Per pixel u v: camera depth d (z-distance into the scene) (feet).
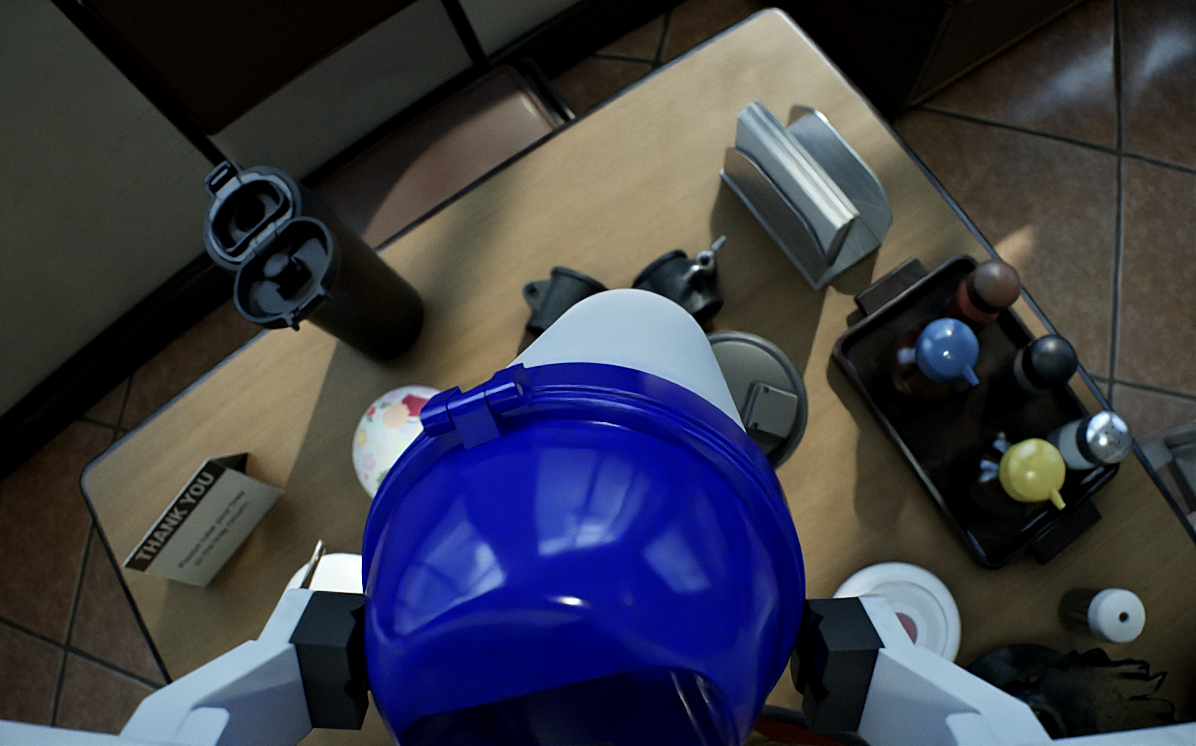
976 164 4.308
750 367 1.407
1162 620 1.626
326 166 4.265
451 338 1.956
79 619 4.426
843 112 1.952
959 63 3.913
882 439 1.789
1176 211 4.111
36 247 3.392
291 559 1.898
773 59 2.003
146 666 4.318
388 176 2.996
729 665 0.326
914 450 1.760
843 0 3.894
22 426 4.369
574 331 0.585
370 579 0.377
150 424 2.016
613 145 2.005
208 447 1.982
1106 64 4.333
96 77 2.848
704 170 1.963
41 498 4.614
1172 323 3.998
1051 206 4.209
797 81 1.983
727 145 1.969
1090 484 1.680
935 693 0.348
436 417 0.378
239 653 0.356
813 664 0.414
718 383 0.572
